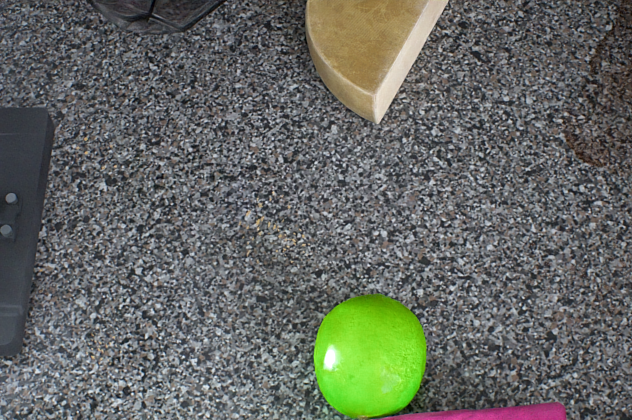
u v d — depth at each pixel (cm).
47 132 73.4
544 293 68.3
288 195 72.0
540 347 66.8
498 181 71.6
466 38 76.3
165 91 75.8
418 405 65.8
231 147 73.7
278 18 77.9
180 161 73.5
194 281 69.9
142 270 70.4
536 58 75.3
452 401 65.7
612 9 76.7
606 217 70.2
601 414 64.9
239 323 68.5
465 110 74.0
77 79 76.6
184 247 70.9
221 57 76.8
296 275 69.6
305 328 68.1
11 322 67.6
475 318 67.8
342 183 72.2
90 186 73.1
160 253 70.8
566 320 67.5
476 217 70.6
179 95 75.7
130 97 75.8
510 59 75.4
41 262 71.0
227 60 76.6
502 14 77.0
